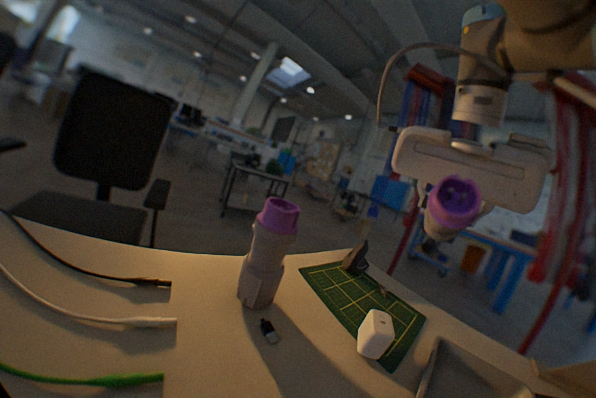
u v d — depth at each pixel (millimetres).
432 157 185
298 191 4840
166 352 65
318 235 2185
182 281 148
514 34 72
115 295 77
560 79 55
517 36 71
